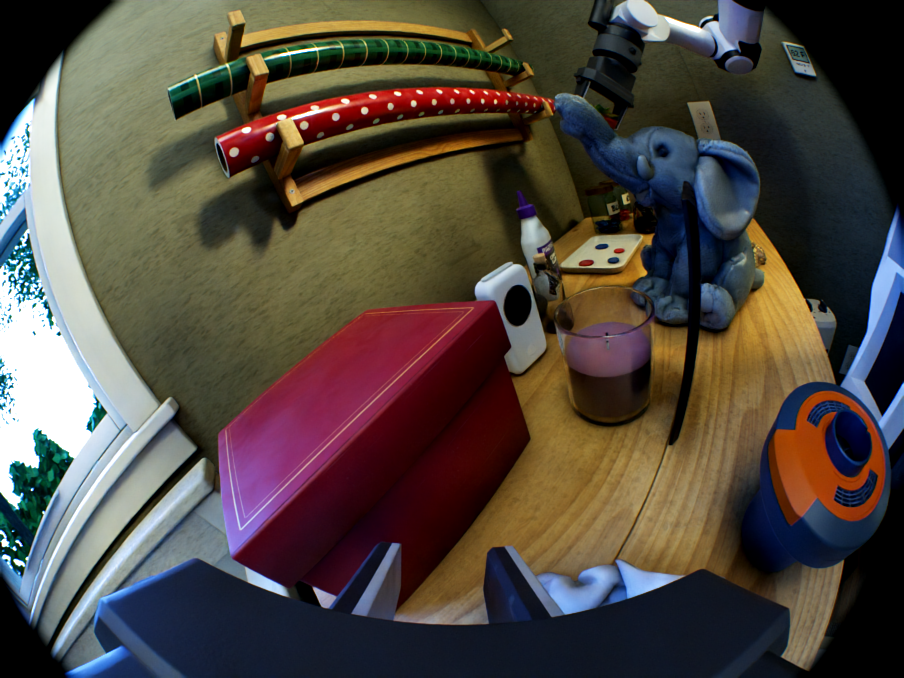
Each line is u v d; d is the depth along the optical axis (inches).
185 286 9.51
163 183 7.32
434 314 7.49
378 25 10.33
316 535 4.04
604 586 3.86
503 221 21.81
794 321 5.41
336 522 4.31
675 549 4.06
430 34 12.88
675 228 8.21
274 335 12.86
